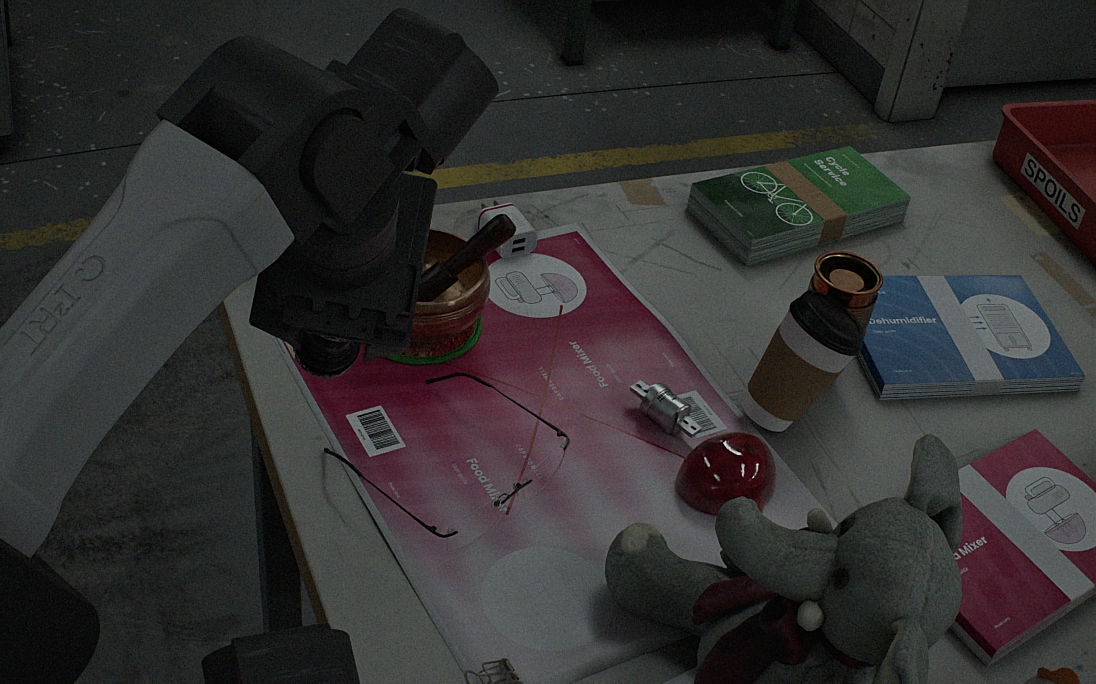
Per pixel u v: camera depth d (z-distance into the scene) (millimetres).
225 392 2222
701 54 3375
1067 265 1320
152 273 516
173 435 2129
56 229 2496
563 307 1155
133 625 1831
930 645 736
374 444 1002
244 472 2091
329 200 563
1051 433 1113
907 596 719
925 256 1293
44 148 2703
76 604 535
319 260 644
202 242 526
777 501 1011
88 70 2965
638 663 879
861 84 3323
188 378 2235
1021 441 1071
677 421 1039
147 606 1861
